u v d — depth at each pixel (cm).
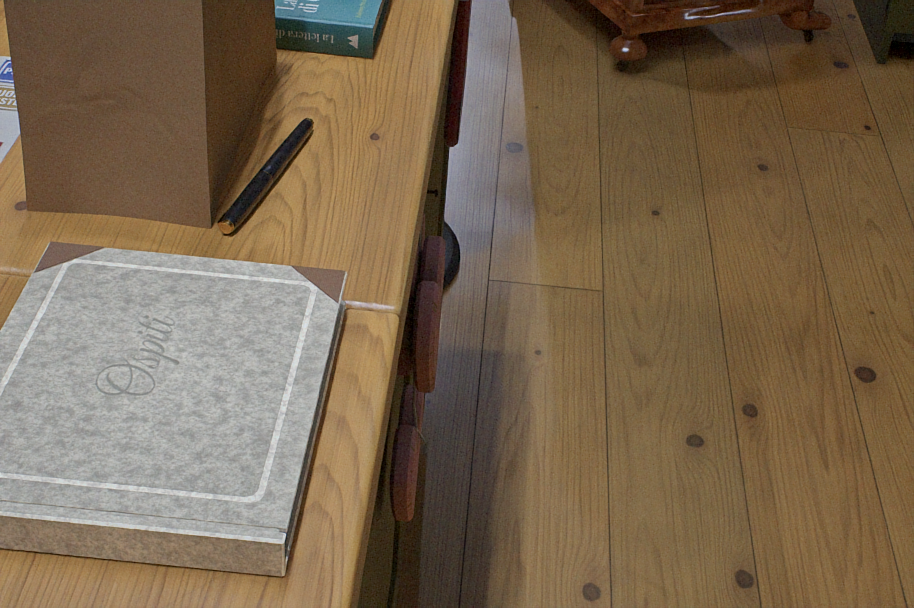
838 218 266.2
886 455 211.8
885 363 230.4
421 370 107.1
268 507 60.5
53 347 68.2
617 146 282.3
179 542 59.4
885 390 224.6
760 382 223.8
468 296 236.8
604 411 215.1
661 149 282.7
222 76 84.2
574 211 261.2
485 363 222.5
